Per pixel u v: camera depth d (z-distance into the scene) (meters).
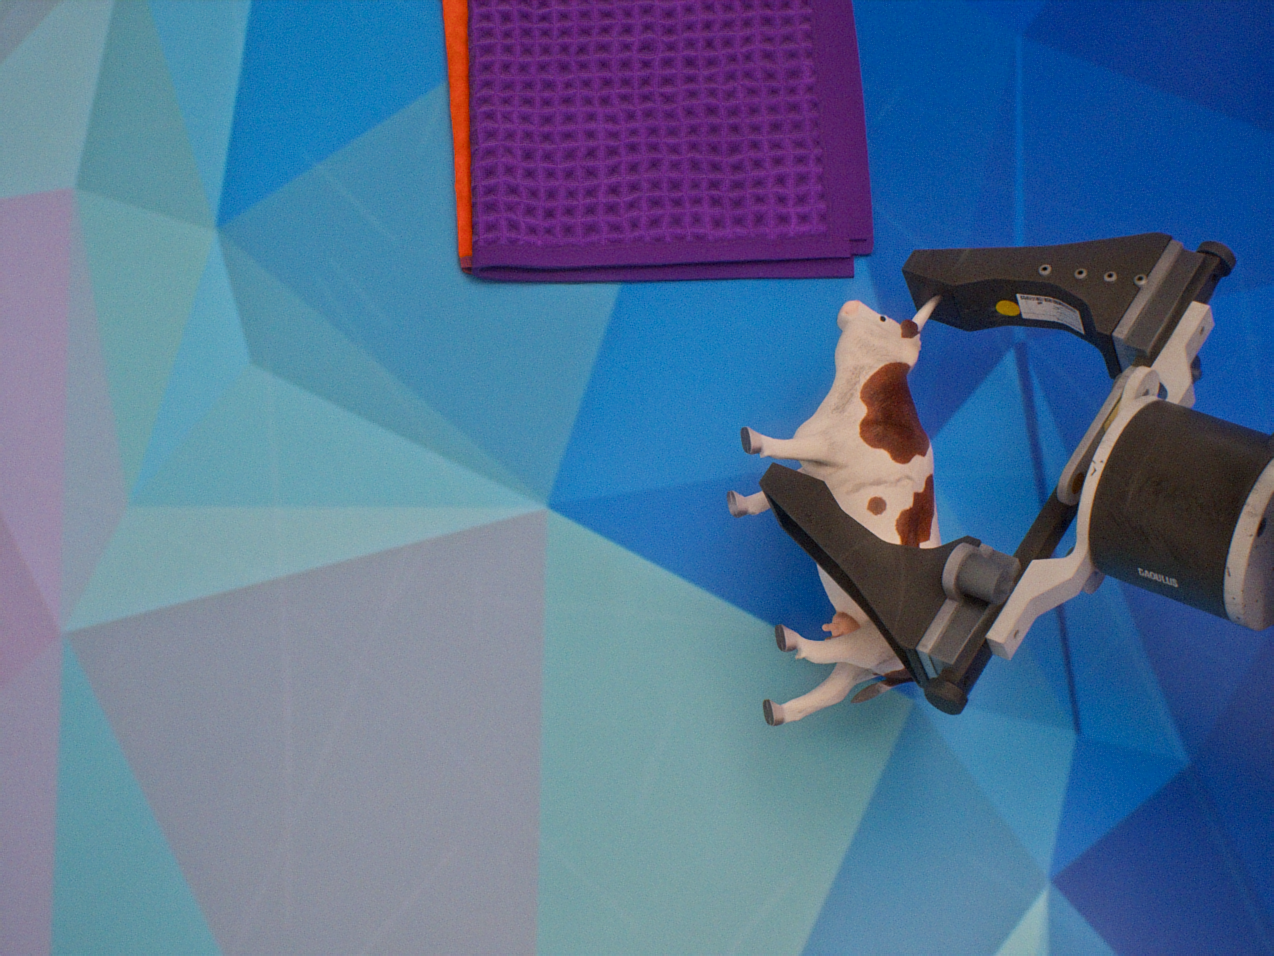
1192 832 0.928
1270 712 0.945
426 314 1.019
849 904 0.921
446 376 1.008
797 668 0.956
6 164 1.051
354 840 0.935
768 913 0.920
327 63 1.067
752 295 1.019
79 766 0.948
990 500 0.981
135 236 1.036
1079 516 0.825
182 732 0.953
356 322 1.018
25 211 1.042
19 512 0.989
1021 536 0.975
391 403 1.004
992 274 0.892
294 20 1.076
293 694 0.957
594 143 1.032
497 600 0.970
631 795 0.939
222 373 1.011
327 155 1.049
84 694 0.959
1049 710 0.948
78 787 0.945
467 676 0.958
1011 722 0.946
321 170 1.046
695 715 0.950
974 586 0.818
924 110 1.051
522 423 0.999
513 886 0.926
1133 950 0.911
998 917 0.917
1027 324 0.906
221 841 0.936
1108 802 0.933
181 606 0.972
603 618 0.966
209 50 1.071
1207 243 0.879
